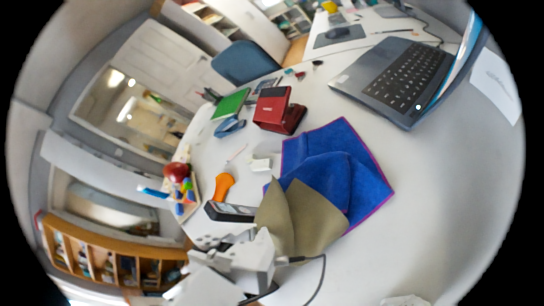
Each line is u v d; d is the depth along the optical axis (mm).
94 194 1759
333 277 133
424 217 101
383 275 92
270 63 579
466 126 81
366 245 137
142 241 1144
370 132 212
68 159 464
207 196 422
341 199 182
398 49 199
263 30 1805
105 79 1399
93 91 1202
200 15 1270
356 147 218
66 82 424
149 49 1032
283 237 158
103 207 1639
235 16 1390
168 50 1170
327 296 114
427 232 86
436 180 109
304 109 323
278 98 303
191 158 647
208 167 497
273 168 314
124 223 1937
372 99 216
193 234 382
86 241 451
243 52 548
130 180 937
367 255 127
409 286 51
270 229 160
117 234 938
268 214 182
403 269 78
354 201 181
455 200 73
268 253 91
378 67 227
